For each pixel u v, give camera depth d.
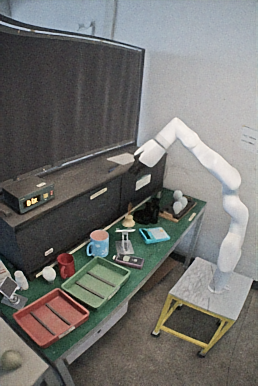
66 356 0.693
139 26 1.595
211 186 1.838
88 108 1.402
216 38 1.317
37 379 0.565
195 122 1.720
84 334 0.772
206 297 1.146
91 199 1.242
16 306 0.831
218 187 1.805
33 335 0.711
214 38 1.326
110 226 1.472
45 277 0.949
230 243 0.966
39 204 1.008
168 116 1.828
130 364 1.216
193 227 2.069
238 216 0.954
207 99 1.590
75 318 0.841
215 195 1.844
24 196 0.919
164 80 1.717
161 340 1.431
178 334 1.297
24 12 2.240
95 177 1.343
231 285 1.218
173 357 1.271
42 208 1.003
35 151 1.178
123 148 1.905
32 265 0.998
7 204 1.002
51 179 1.281
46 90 1.075
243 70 1.323
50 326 0.776
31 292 0.934
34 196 0.967
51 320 0.807
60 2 1.896
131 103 1.757
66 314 0.853
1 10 2.298
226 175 0.927
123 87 1.610
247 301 1.737
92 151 1.575
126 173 1.430
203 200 1.922
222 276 1.117
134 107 1.804
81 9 1.798
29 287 0.960
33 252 0.984
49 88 1.088
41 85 1.030
